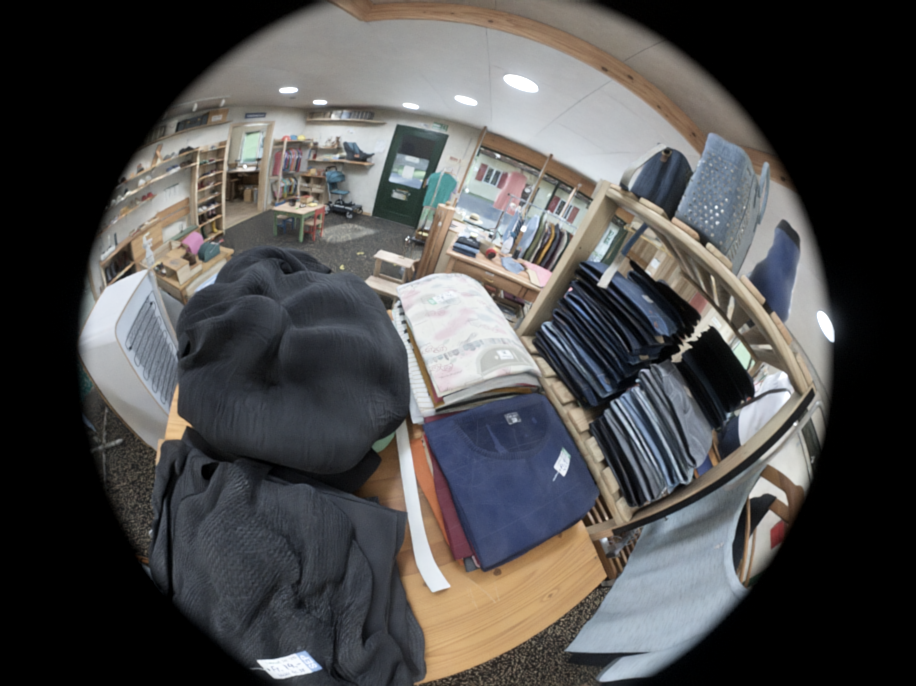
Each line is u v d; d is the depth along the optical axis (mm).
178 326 166
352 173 3999
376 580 177
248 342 201
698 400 394
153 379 567
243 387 201
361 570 165
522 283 2029
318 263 397
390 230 4301
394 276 3125
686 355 437
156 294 593
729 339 1725
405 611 185
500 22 286
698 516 271
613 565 384
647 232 2636
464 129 3275
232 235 2674
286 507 165
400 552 294
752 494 749
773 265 154
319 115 2775
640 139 845
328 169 3900
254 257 265
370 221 4395
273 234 3022
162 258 857
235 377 194
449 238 2535
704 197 181
